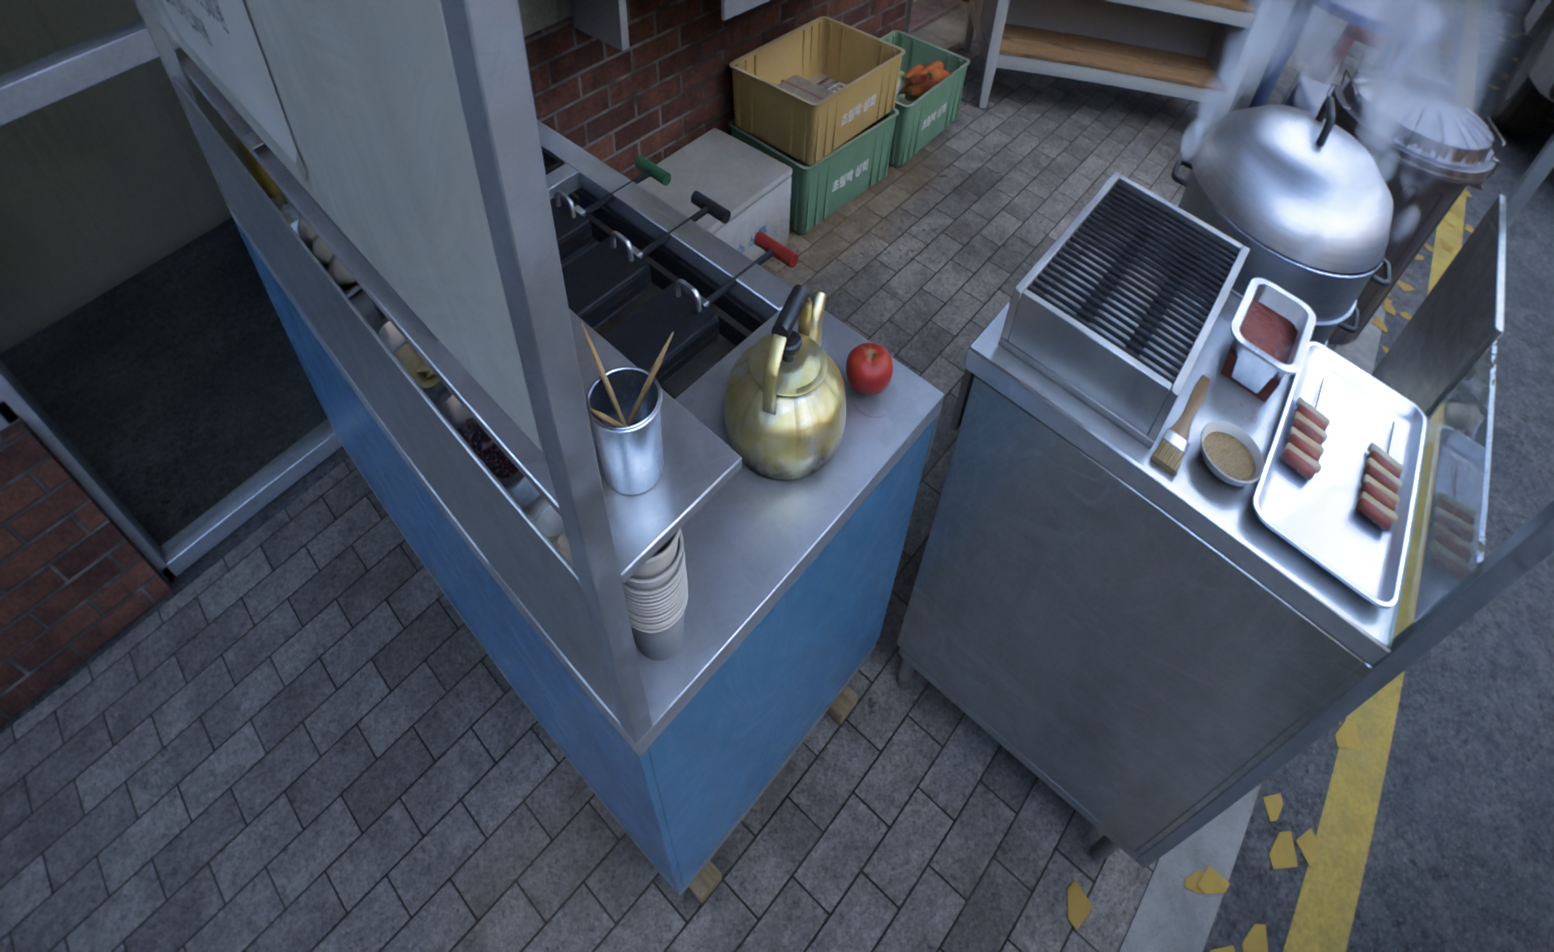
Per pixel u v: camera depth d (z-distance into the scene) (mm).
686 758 847
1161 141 3136
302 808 1383
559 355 380
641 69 2134
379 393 841
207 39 649
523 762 1479
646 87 2184
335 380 1136
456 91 290
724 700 856
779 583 819
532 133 302
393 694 1546
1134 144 3097
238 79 618
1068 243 988
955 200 2731
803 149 2343
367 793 1414
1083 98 3332
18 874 1247
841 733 1544
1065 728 1225
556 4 1798
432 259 423
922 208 2688
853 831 1424
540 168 315
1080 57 3007
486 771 1462
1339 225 985
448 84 292
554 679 886
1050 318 901
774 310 1093
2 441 1218
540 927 1293
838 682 1319
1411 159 1861
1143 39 3132
